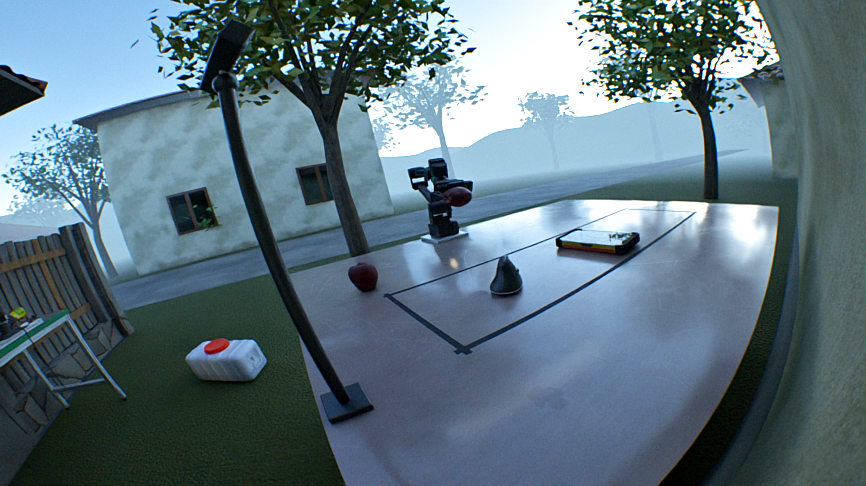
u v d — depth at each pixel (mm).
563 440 221
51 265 1554
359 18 2598
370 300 704
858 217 138
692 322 338
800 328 359
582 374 313
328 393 351
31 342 663
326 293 804
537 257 797
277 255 276
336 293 792
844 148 172
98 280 2052
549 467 193
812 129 409
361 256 1188
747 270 411
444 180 984
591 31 4087
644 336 348
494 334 459
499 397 310
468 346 438
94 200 6436
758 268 401
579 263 687
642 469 155
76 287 1838
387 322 572
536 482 179
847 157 165
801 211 856
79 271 1885
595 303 480
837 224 230
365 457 243
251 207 257
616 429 213
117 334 2108
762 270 388
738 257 474
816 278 339
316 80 3566
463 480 199
